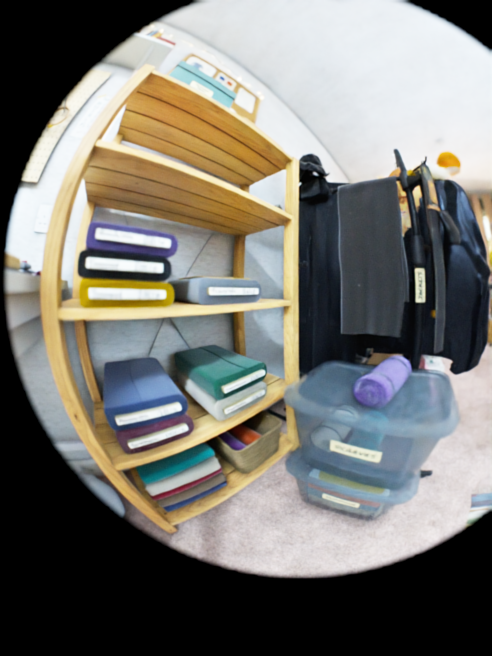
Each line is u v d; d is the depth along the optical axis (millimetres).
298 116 1332
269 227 710
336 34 409
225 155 569
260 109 921
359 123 1367
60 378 71
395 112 1111
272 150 573
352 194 536
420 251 423
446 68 393
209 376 390
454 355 453
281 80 884
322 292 988
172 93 226
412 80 676
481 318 396
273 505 280
